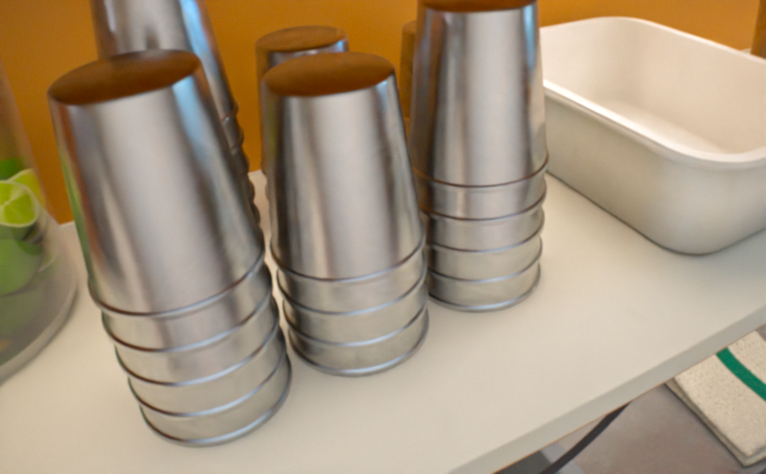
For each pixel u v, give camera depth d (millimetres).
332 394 315
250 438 292
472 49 290
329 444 288
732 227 384
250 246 268
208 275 249
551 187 482
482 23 284
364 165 271
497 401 306
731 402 715
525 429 290
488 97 300
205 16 345
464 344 341
